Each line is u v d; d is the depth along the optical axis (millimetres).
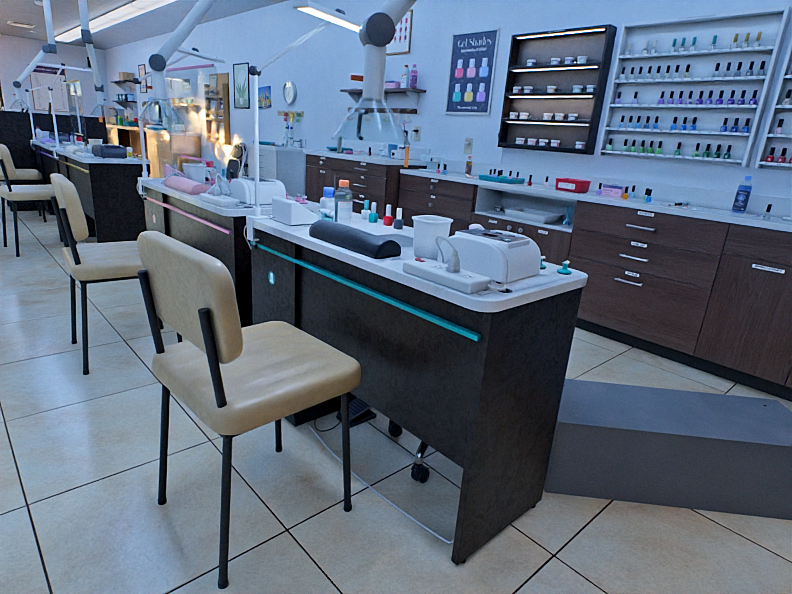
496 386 1194
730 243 2414
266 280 1843
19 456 1620
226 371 1237
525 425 1358
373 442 1834
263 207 2080
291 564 1295
